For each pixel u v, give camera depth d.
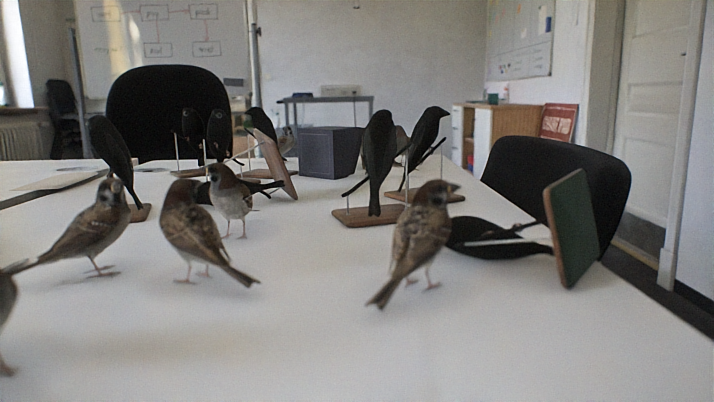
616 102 3.033
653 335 0.348
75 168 1.218
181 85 1.911
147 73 1.886
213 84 1.926
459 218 0.521
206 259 0.438
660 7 2.581
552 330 0.358
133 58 3.135
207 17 3.080
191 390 0.294
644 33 2.747
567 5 3.341
